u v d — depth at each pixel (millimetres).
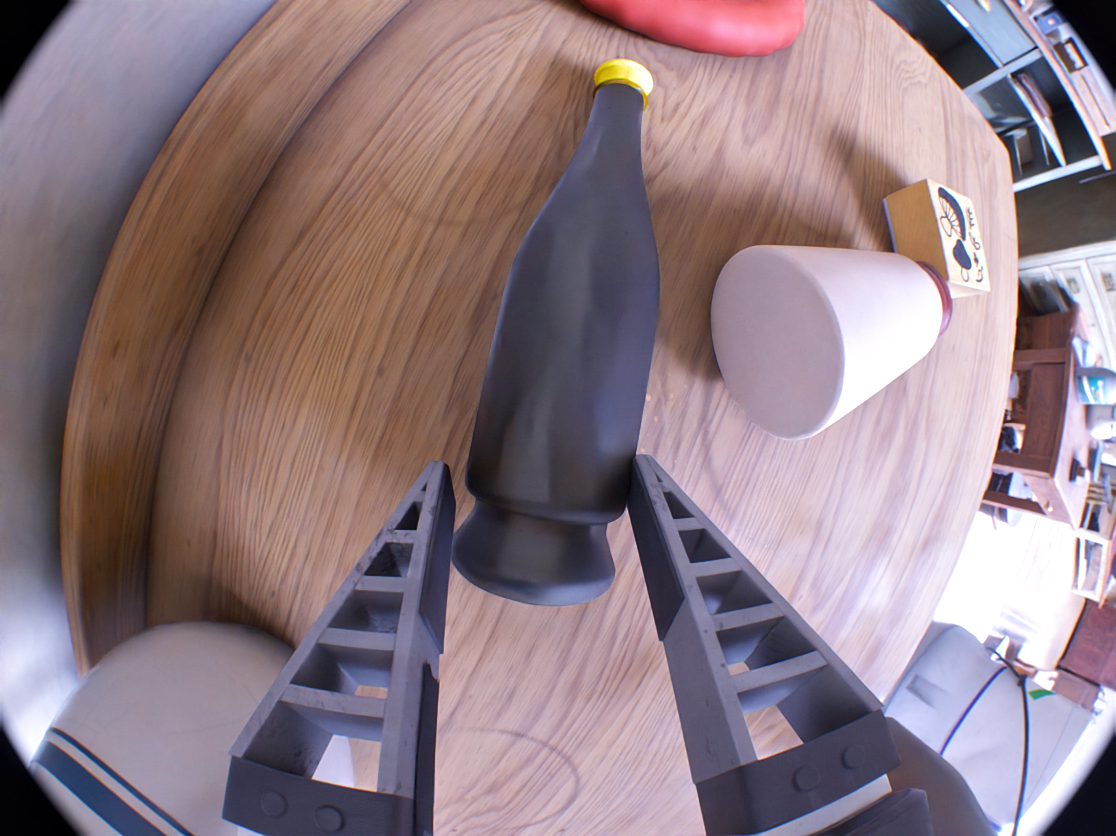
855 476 162
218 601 132
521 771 152
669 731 159
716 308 139
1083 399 448
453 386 140
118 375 89
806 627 63
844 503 162
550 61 136
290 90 105
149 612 126
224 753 63
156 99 69
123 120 61
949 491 174
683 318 148
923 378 166
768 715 166
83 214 65
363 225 133
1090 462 494
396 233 135
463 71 133
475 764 149
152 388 110
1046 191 784
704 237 148
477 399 141
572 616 150
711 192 147
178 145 76
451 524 104
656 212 145
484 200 138
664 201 145
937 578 178
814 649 59
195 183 90
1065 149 536
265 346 131
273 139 114
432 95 132
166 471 127
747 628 67
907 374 164
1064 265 769
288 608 136
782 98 149
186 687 72
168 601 128
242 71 78
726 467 153
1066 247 711
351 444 137
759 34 121
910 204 139
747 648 74
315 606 138
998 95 741
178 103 80
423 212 135
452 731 147
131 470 107
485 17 131
